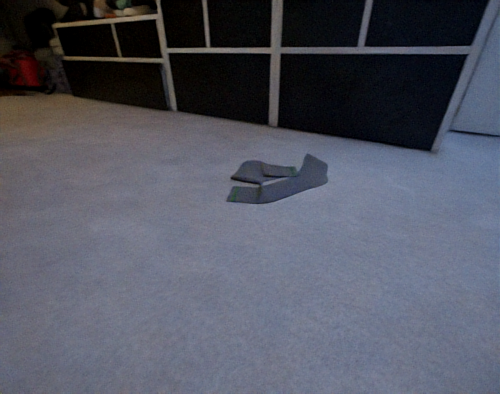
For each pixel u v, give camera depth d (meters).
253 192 0.622
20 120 1.272
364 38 0.876
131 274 0.386
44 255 0.420
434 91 0.840
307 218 0.528
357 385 0.259
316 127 1.108
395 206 0.576
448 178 0.717
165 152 0.878
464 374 0.269
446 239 0.472
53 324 0.313
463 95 1.116
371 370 0.271
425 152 0.917
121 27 1.453
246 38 1.097
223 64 1.212
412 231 0.493
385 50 0.860
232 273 0.391
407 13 0.790
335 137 1.076
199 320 0.320
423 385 0.260
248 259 0.418
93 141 0.979
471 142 1.038
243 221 0.515
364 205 0.578
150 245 0.446
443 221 0.525
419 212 0.555
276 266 0.405
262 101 1.190
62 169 0.736
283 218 0.527
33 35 2.237
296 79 1.061
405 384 0.260
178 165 0.775
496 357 0.285
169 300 0.346
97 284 0.368
